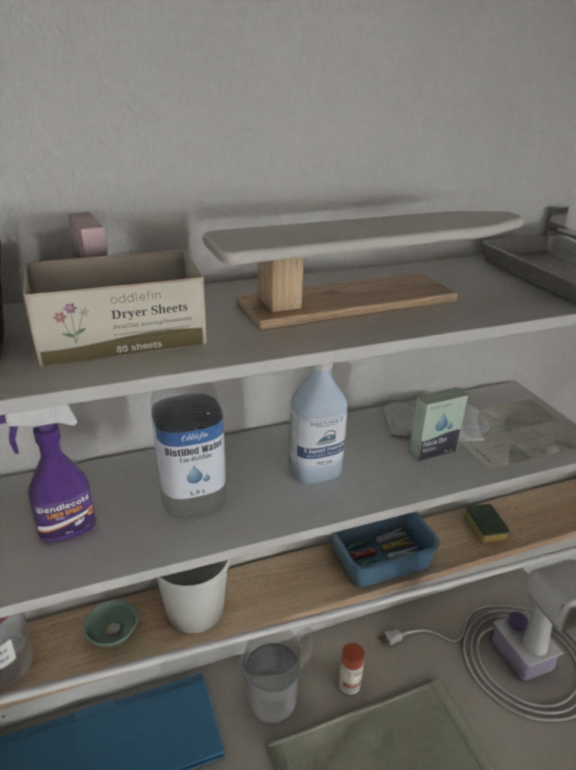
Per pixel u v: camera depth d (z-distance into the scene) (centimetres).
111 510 90.8
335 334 77.9
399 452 105.7
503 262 101.4
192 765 98.9
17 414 74.2
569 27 95.3
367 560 128.9
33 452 98.0
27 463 98.6
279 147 88.1
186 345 73.1
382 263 104.3
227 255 71.4
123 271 77.3
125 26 74.0
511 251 108.1
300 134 88.3
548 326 85.2
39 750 99.1
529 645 112.8
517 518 142.3
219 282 93.8
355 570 120.1
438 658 117.9
